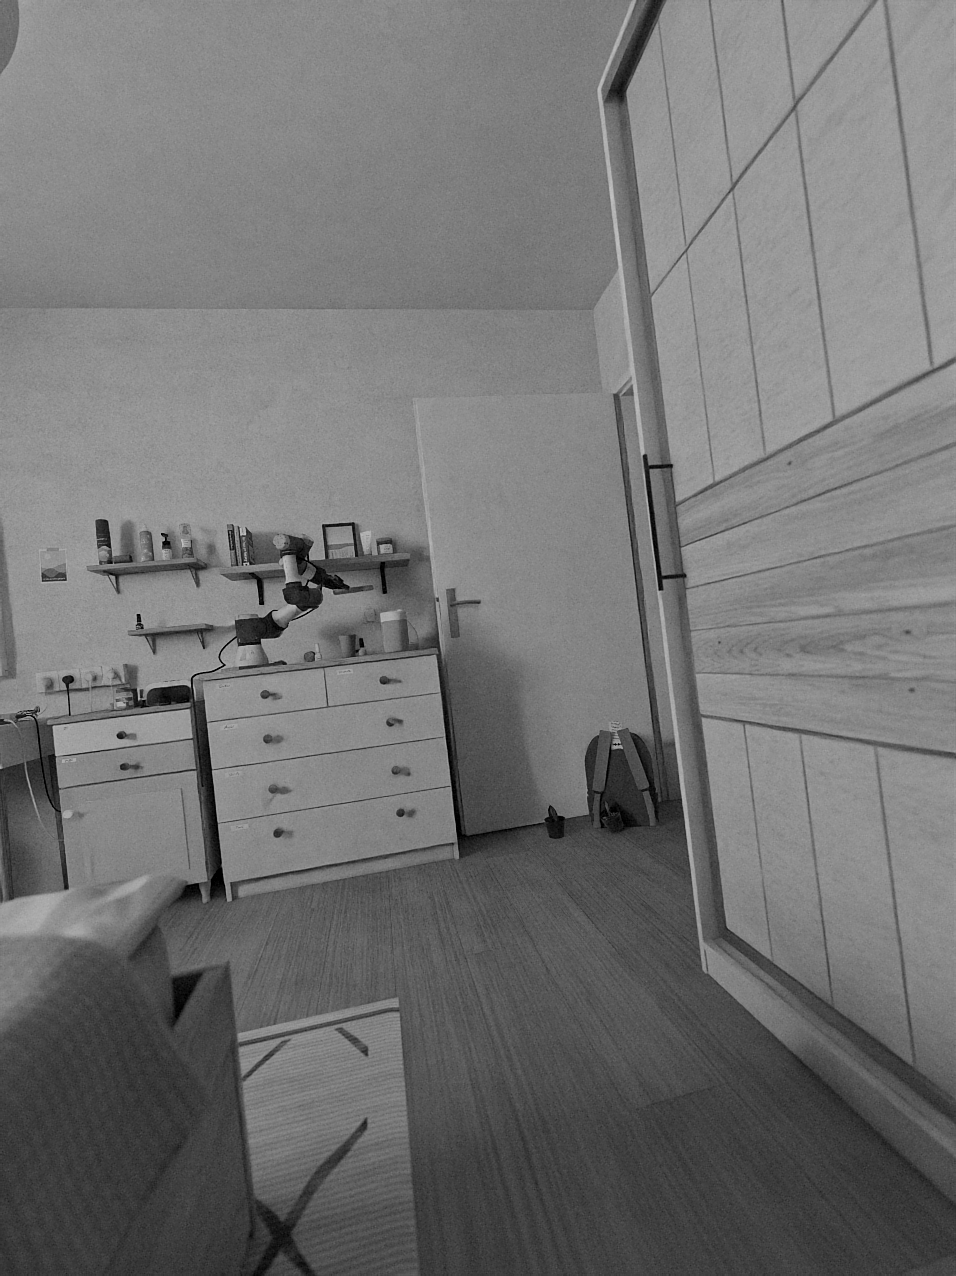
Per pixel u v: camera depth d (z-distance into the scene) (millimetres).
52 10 1401
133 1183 461
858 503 851
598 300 2869
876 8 744
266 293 2530
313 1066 1179
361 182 2004
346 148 1866
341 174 1962
